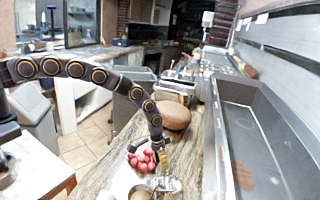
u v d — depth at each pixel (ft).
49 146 4.882
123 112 6.093
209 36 10.494
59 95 6.010
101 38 10.196
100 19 10.213
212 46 9.661
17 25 15.128
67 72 1.252
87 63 1.294
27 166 1.867
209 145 1.859
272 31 3.796
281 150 2.247
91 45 10.098
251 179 1.951
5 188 1.527
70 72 1.252
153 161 2.332
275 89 3.165
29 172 1.799
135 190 1.617
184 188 2.061
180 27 17.117
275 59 3.404
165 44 15.239
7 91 4.578
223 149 1.662
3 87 1.147
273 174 2.054
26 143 2.202
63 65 1.232
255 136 2.848
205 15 10.523
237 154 2.362
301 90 2.298
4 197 1.428
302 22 2.490
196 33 14.845
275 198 1.711
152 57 15.893
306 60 2.158
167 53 15.339
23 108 3.867
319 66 1.859
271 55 3.650
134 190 1.609
